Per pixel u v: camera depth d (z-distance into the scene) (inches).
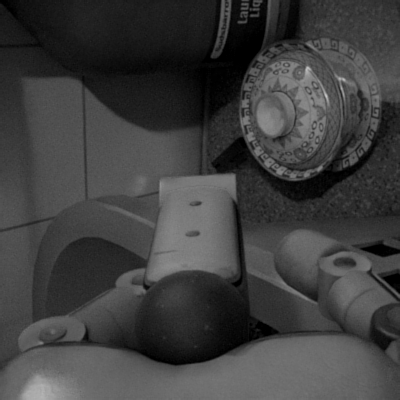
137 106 22.54
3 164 19.64
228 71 23.16
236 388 2.64
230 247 3.53
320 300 6.19
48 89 19.94
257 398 2.57
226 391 2.63
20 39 18.83
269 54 17.96
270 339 2.89
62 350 2.90
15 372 2.80
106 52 15.80
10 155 19.72
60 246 13.07
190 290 3.03
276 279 8.38
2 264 20.67
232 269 3.35
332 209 20.76
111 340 5.44
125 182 23.20
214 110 24.20
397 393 2.68
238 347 2.91
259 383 2.64
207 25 17.47
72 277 14.18
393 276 19.27
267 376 2.66
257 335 23.90
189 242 3.56
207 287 3.07
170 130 23.95
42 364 2.81
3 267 20.73
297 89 16.84
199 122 24.86
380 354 2.87
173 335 2.94
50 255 13.54
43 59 19.52
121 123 22.28
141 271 6.22
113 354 2.87
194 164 25.36
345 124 16.26
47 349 2.92
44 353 2.89
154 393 2.68
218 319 2.97
